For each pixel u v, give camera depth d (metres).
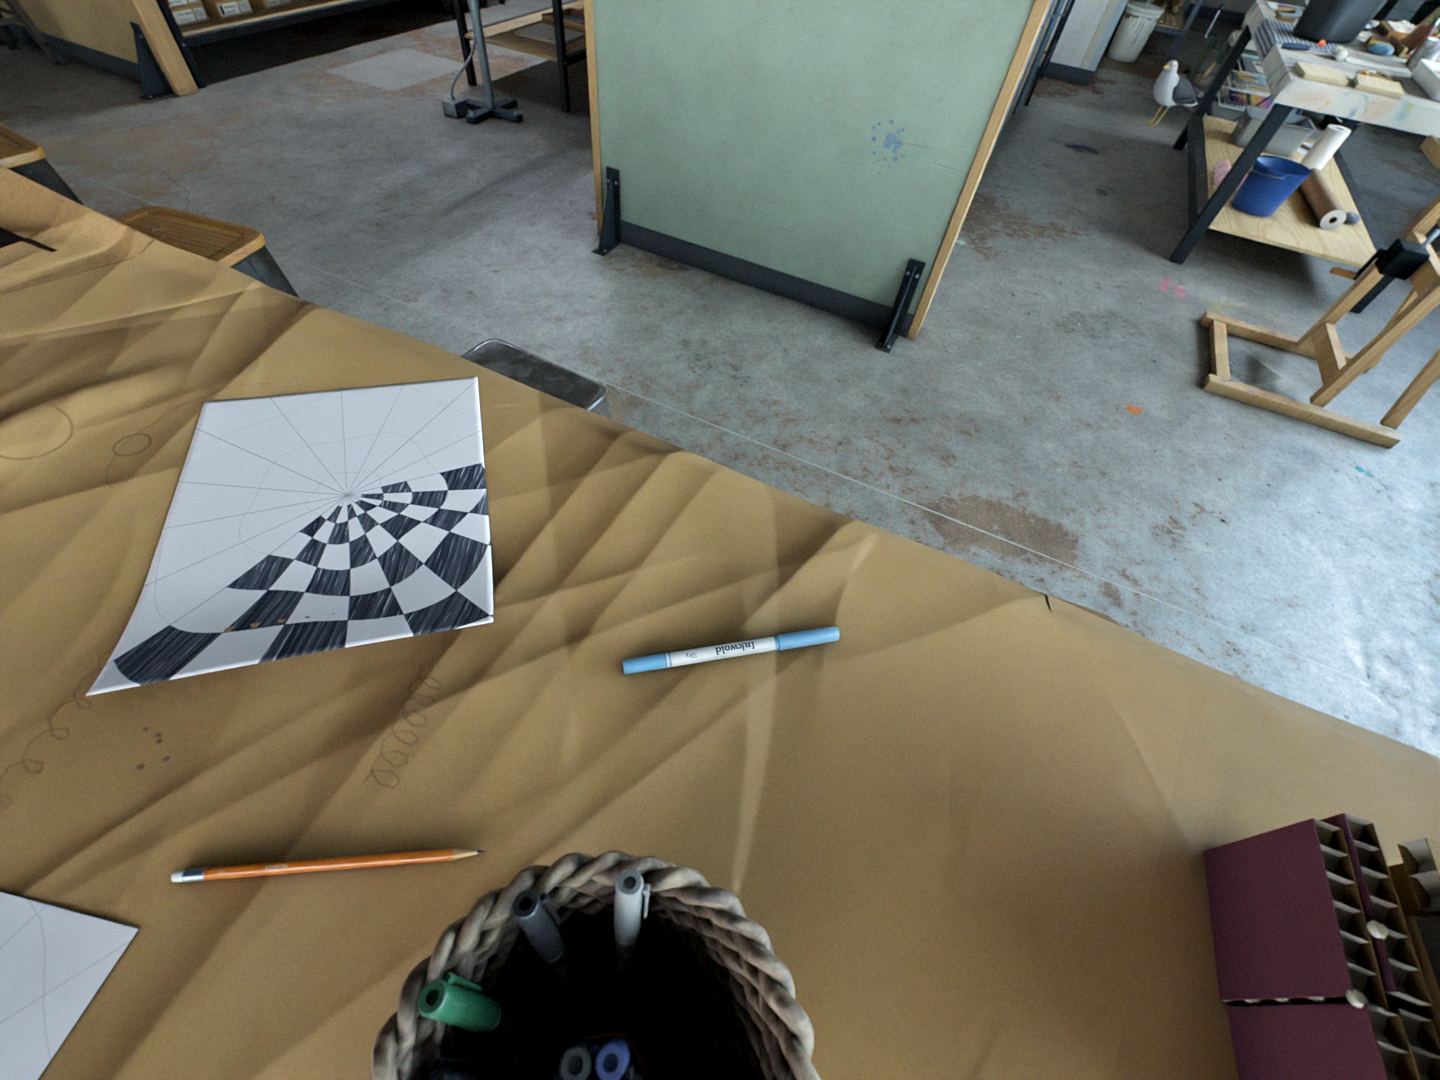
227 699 0.458
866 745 0.475
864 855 0.426
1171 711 0.514
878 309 2.448
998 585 0.593
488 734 0.457
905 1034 0.367
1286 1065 0.341
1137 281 2.942
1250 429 2.281
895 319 2.365
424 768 0.439
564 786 0.439
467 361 0.757
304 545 0.547
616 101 2.352
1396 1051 0.306
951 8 1.747
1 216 0.838
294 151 3.088
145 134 3.074
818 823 0.437
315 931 0.375
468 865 0.403
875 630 0.541
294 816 0.413
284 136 3.188
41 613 0.489
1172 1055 0.371
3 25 3.534
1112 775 0.476
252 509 0.567
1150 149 4.143
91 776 0.418
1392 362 2.663
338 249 2.552
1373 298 2.851
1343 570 1.874
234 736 0.442
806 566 0.578
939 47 1.817
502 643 0.504
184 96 3.405
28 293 0.741
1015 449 2.104
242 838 0.403
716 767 0.456
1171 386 2.415
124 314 0.731
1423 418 2.416
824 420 2.119
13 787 0.410
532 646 0.505
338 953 0.369
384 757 0.441
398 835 0.411
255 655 0.461
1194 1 7.110
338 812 0.417
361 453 0.621
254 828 0.407
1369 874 0.357
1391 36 3.052
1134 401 2.333
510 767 0.444
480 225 2.772
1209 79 5.429
